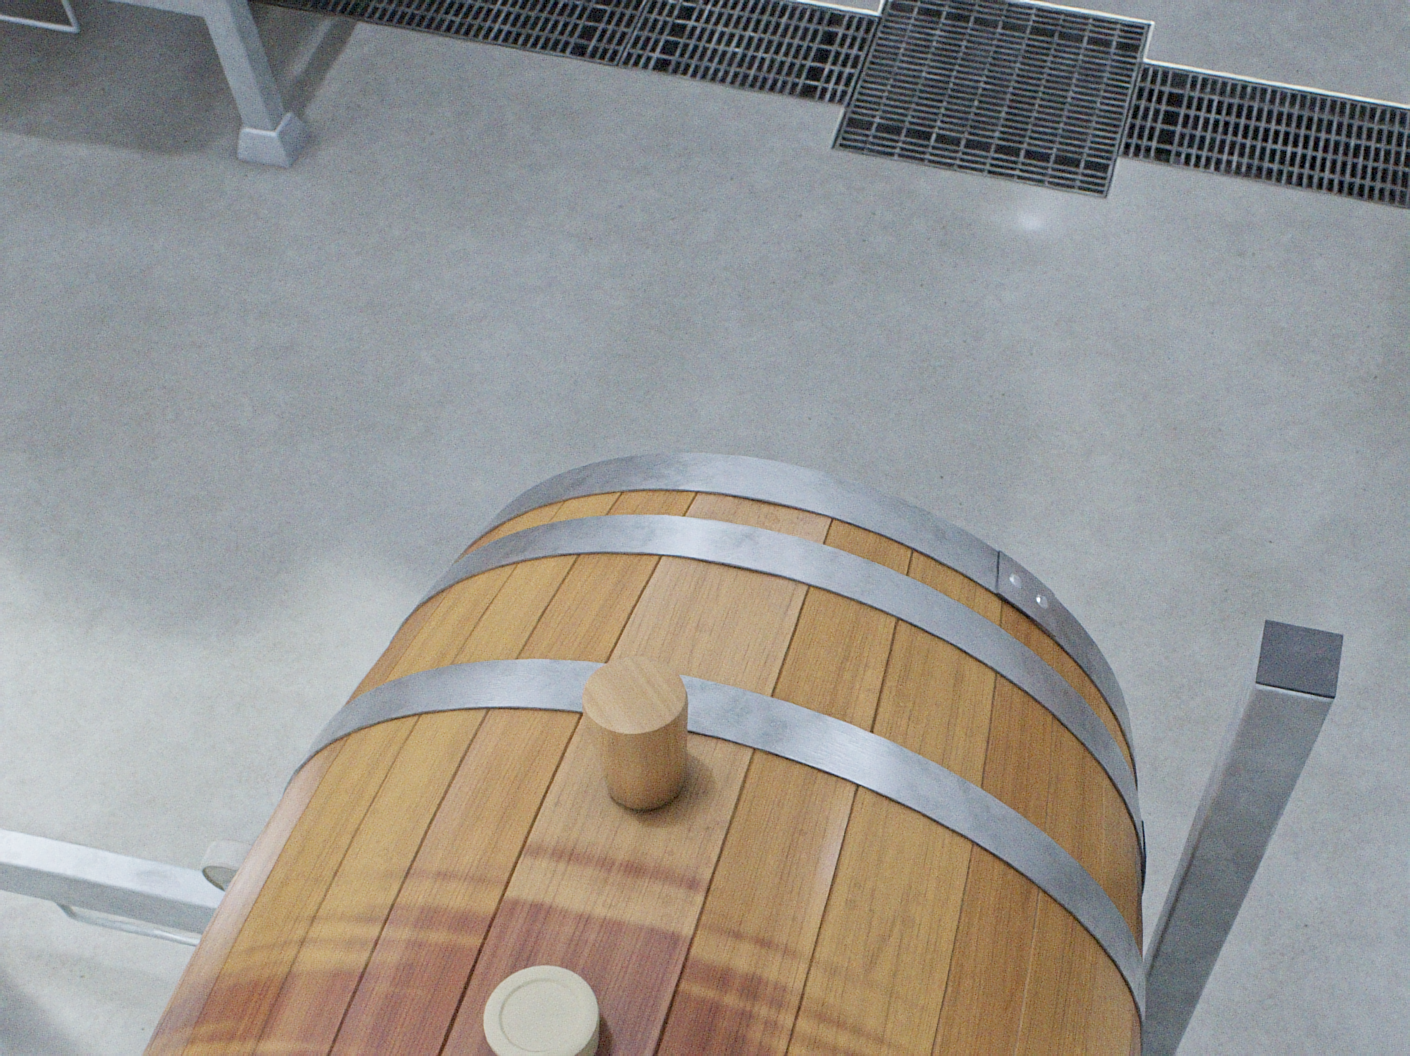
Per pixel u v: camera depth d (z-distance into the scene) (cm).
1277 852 215.0
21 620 224.2
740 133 273.8
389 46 280.4
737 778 96.6
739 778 96.7
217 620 225.4
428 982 89.6
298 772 113.8
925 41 287.5
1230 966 207.2
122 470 236.6
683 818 94.7
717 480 112.3
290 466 238.1
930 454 243.7
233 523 233.0
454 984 89.3
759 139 273.3
